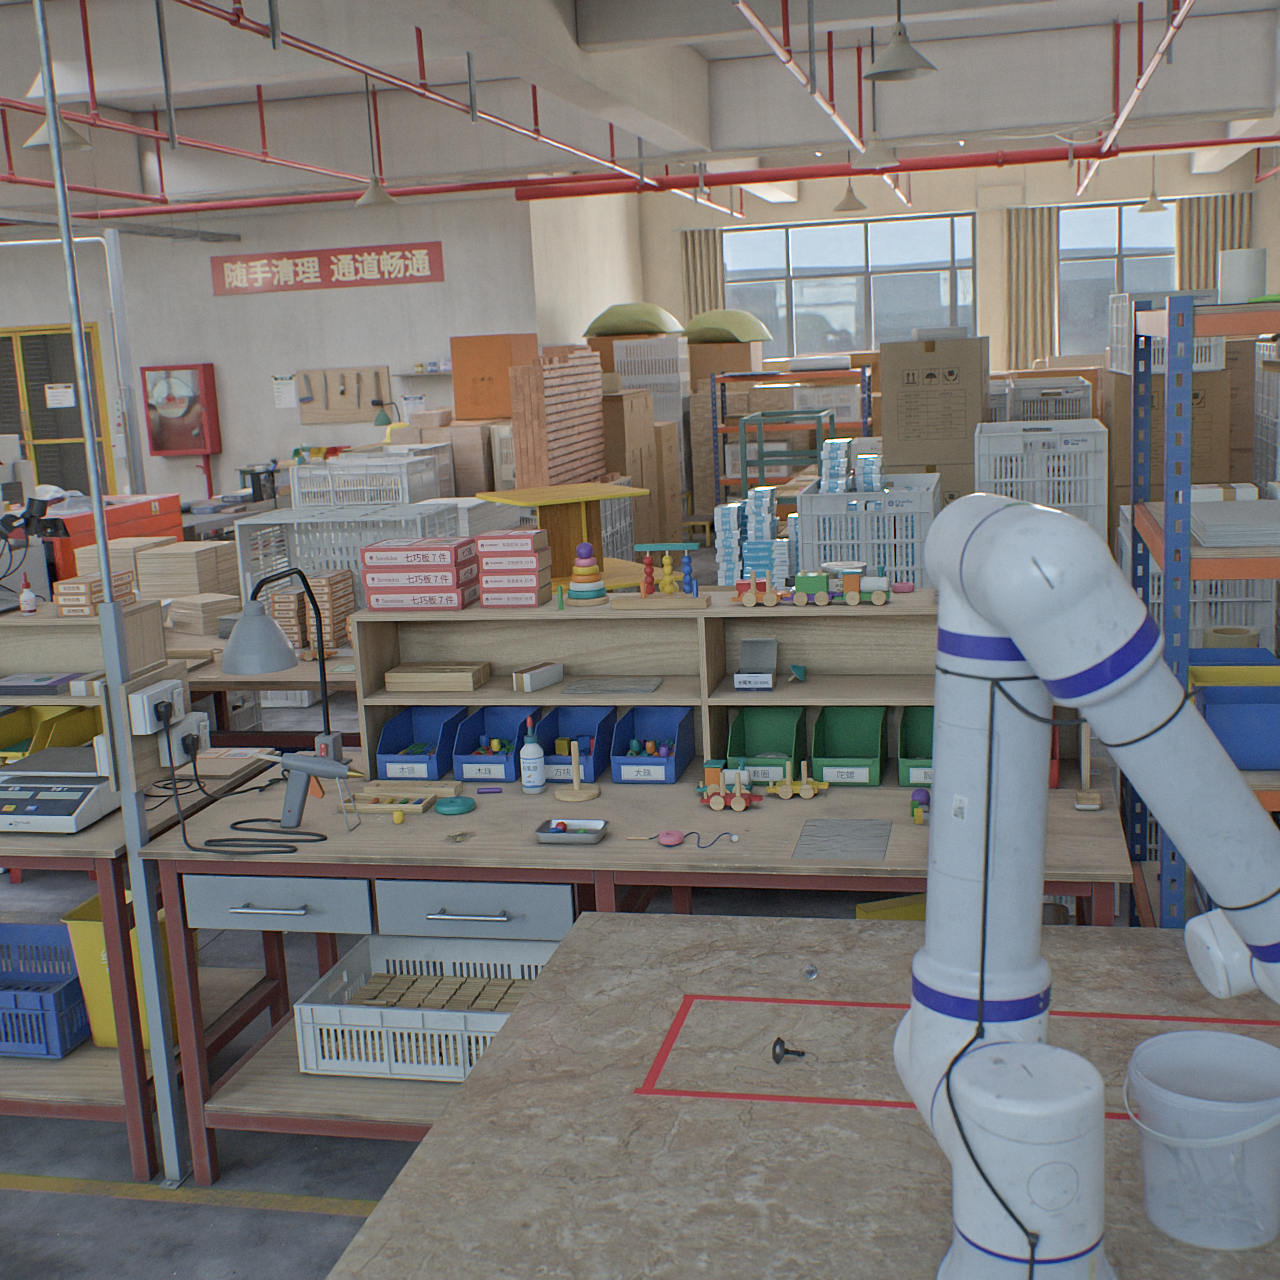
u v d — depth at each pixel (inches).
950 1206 77.51
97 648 163.18
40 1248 129.10
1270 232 668.67
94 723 163.92
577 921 118.15
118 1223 132.25
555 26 327.23
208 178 538.56
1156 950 107.21
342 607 222.13
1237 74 464.23
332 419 589.51
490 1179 82.25
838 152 593.02
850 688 140.83
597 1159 83.70
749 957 109.65
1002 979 69.94
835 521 198.14
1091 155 500.09
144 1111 137.85
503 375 427.97
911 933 112.44
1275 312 104.30
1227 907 66.39
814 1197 78.95
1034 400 337.86
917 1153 82.62
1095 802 128.21
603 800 138.27
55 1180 139.74
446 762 149.19
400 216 569.31
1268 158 665.40
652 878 122.82
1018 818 68.80
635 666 151.02
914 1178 80.22
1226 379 278.80
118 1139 146.59
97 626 162.68
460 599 144.85
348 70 357.90
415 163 522.15
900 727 138.88
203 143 376.32
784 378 520.87
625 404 420.86
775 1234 75.89
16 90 373.38
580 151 430.60
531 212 560.56
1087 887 115.59
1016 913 69.64
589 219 638.75
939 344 285.37
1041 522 62.14
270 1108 134.77
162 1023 135.37
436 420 404.17
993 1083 65.33
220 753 159.79
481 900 126.19
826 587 137.24
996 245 693.35
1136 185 678.53
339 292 579.84
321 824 135.55
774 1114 87.51
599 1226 77.37
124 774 131.24
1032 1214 64.16
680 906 152.46
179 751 134.24
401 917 128.03
